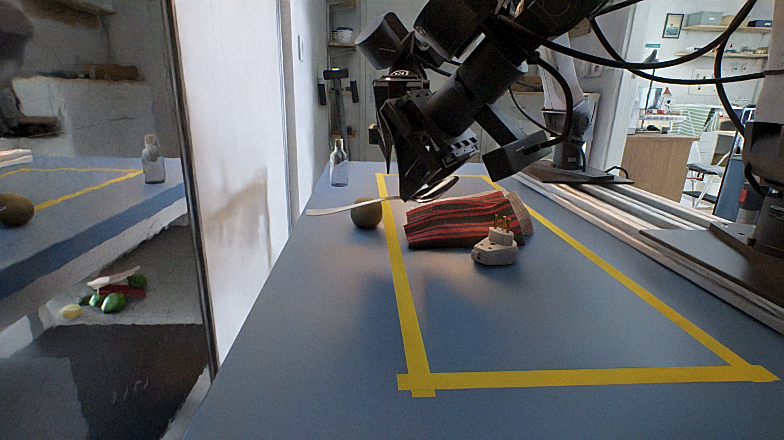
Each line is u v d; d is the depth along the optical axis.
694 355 0.320
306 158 1.573
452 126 0.448
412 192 0.489
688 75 5.765
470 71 0.408
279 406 0.257
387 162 0.547
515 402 0.266
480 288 0.421
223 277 0.787
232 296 0.841
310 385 0.276
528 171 0.881
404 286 0.420
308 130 1.619
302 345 0.319
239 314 0.888
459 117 0.438
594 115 1.948
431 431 0.241
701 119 3.998
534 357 0.312
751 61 5.750
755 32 5.630
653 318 0.372
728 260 0.419
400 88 0.540
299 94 1.401
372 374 0.289
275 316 0.359
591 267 0.480
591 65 2.001
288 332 0.336
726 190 2.722
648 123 5.387
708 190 4.046
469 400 0.267
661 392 0.279
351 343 0.323
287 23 1.242
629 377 0.292
